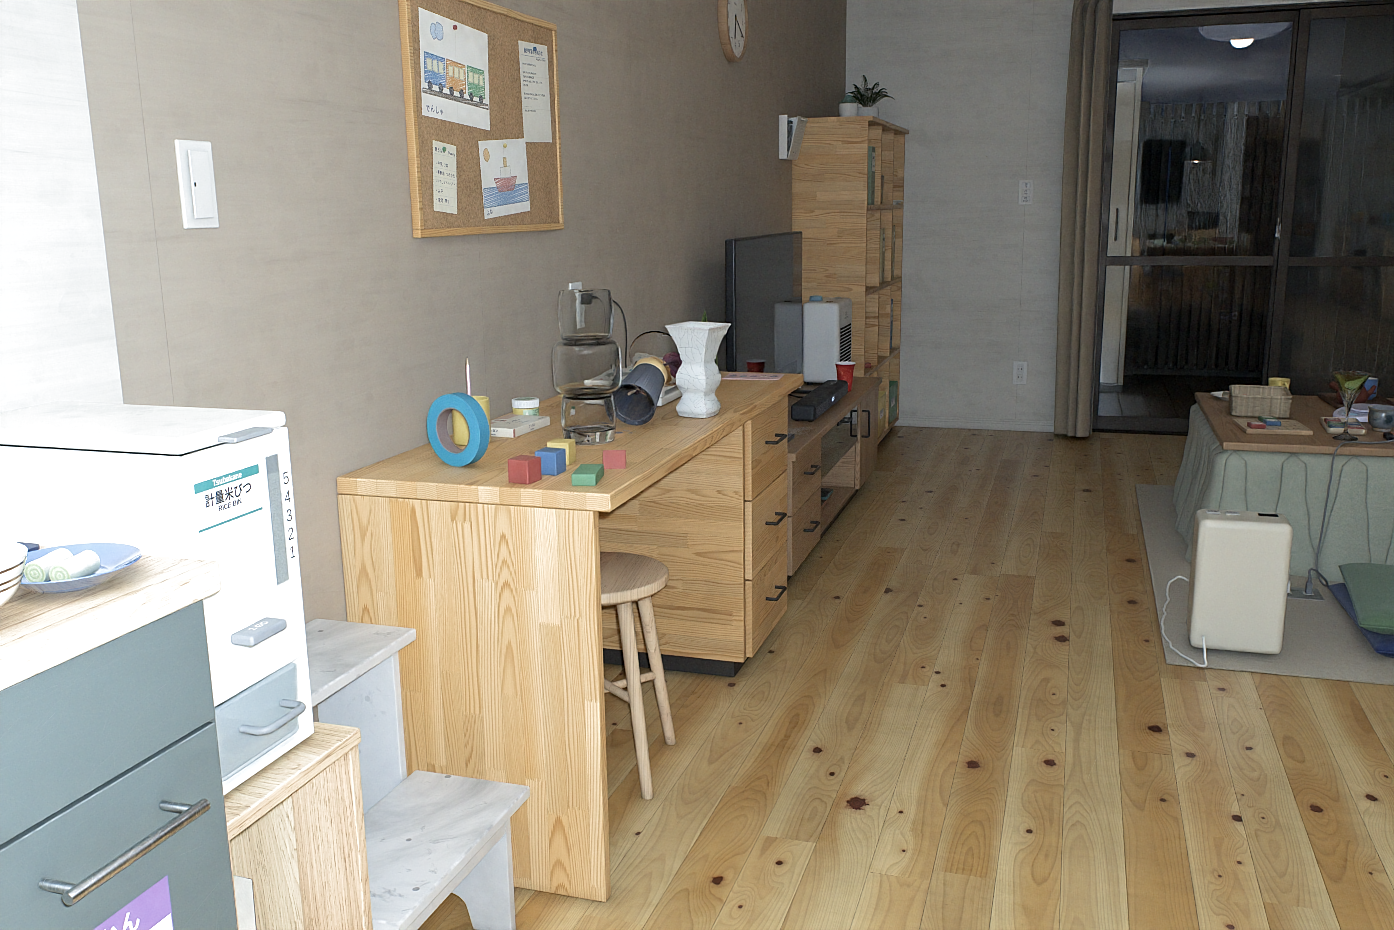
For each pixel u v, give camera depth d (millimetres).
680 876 2128
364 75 2060
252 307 1812
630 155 3279
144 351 1607
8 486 1242
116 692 996
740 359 3846
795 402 4396
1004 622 3385
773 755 2590
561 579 1946
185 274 1673
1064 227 5768
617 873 2141
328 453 2017
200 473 1195
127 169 1562
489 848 1866
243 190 1779
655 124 3455
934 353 6246
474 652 2026
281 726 1292
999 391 6187
